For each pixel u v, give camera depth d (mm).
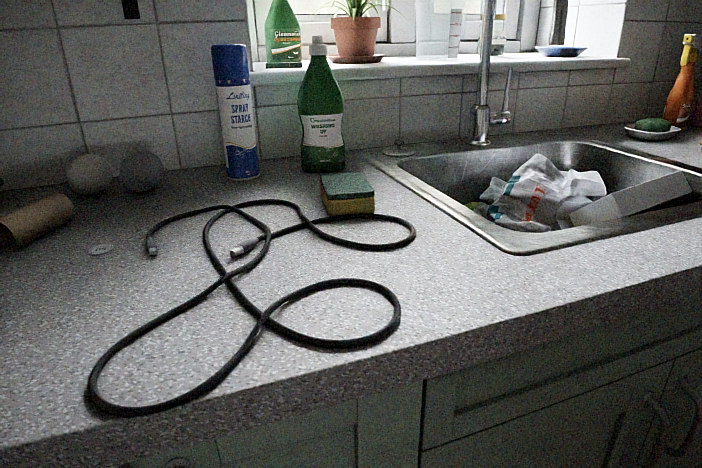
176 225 587
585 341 519
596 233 530
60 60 704
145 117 782
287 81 824
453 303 408
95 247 526
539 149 961
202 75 788
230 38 781
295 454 423
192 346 358
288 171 803
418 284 440
